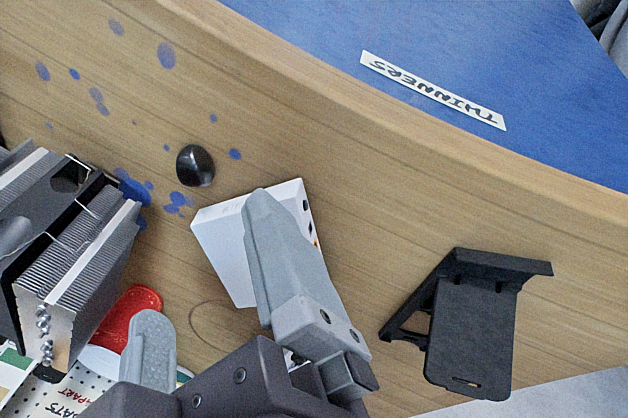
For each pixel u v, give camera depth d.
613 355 0.277
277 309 0.091
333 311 0.099
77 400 0.660
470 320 0.240
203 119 0.225
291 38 0.231
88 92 0.237
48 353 0.259
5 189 0.209
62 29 0.213
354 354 0.090
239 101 0.210
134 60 0.212
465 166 0.201
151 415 0.085
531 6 0.493
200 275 0.352
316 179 0.232
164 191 0.280
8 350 0.608
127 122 0.244
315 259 0.118
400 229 0.242
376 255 0.265
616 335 0.263
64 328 0.212
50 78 0.239
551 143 0.263
